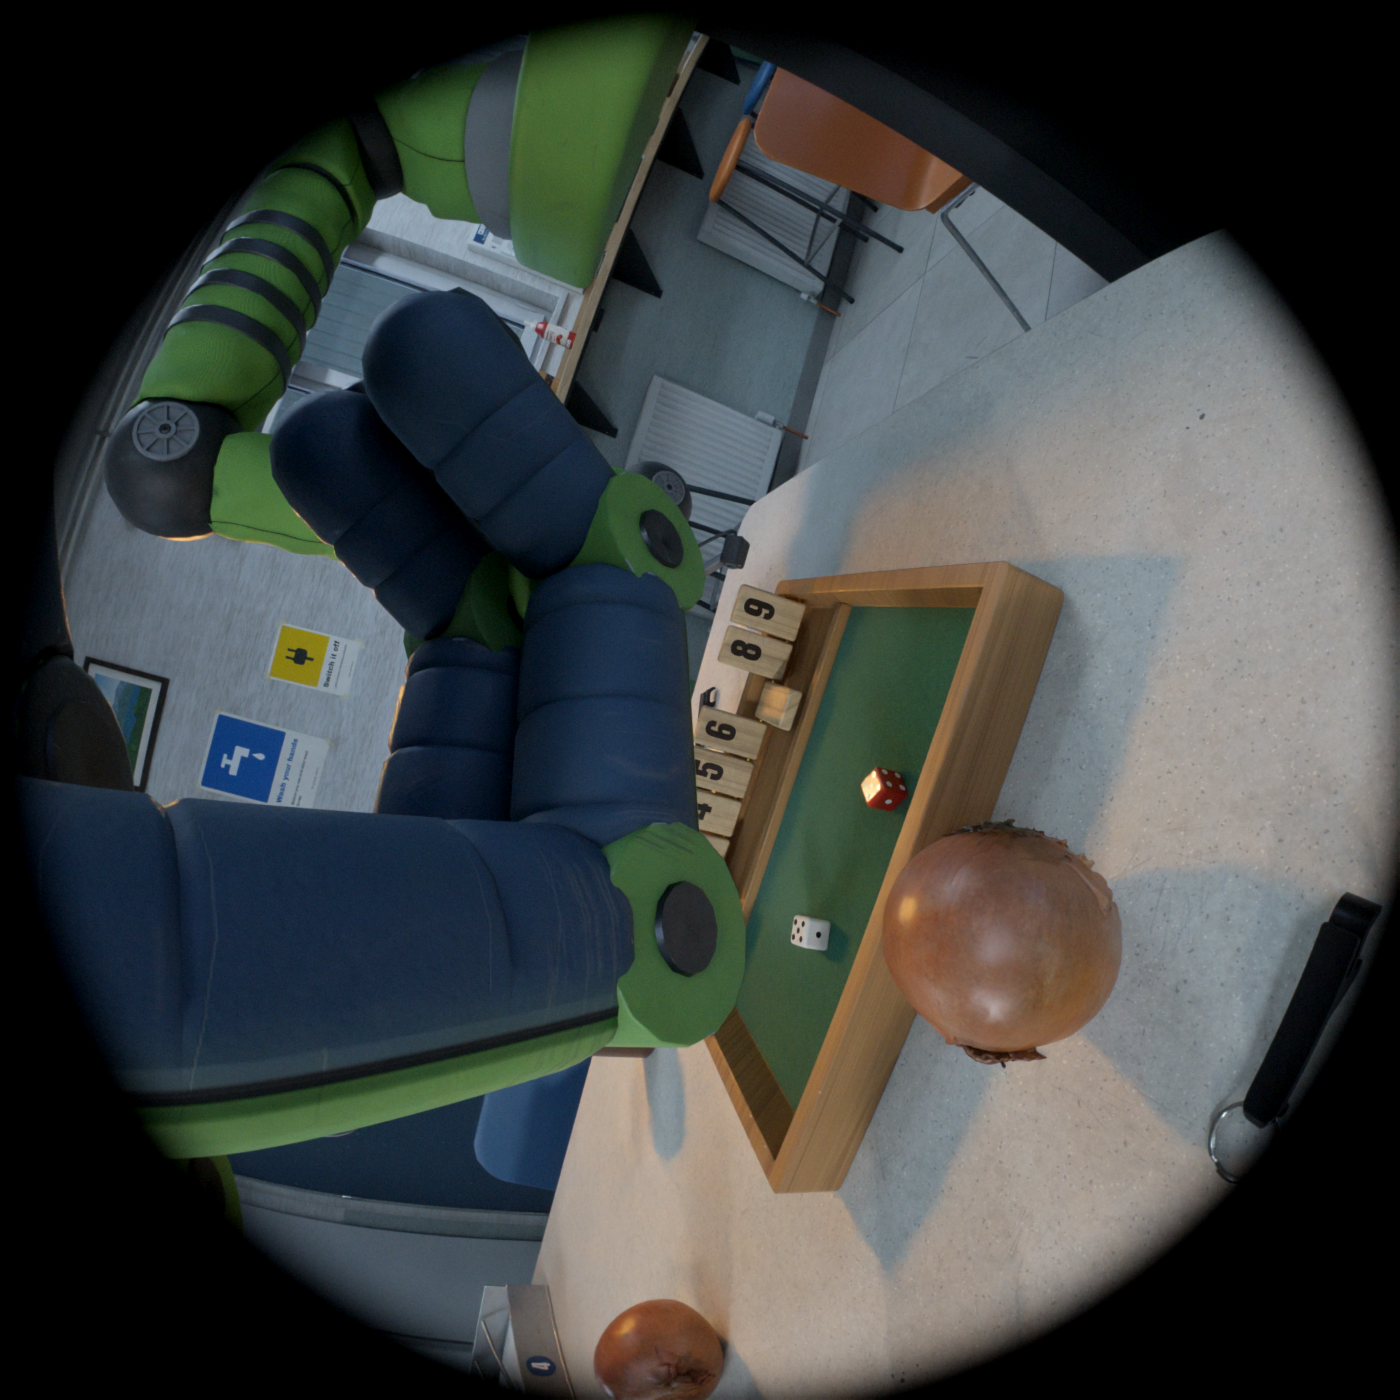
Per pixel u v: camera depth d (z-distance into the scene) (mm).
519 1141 910
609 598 53
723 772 445
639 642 52
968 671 245
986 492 317
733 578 682
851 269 2727
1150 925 183
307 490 53
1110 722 217
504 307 2391
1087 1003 160
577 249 481
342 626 2183
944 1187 222
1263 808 160
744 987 398
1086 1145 178
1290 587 166
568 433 54
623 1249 473
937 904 177
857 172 1145
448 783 54
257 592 2079
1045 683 251
